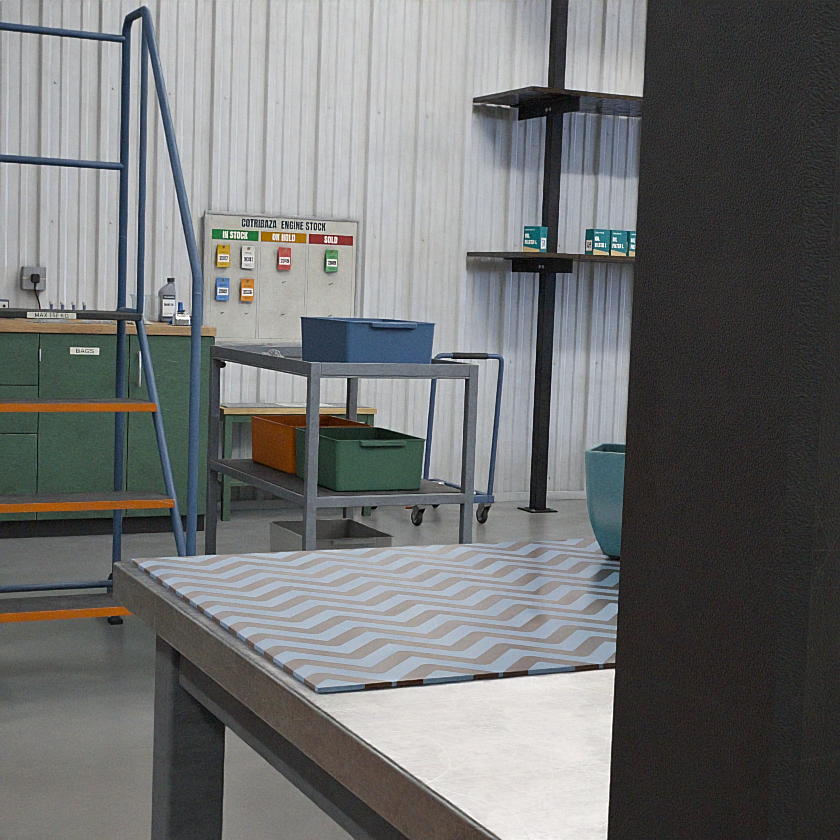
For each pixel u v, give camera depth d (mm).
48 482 6412
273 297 7392
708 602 494
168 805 1152
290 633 962
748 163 475
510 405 8048
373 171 7573
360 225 7592
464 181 7789
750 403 474
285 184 7399
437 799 676
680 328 508
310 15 7379
